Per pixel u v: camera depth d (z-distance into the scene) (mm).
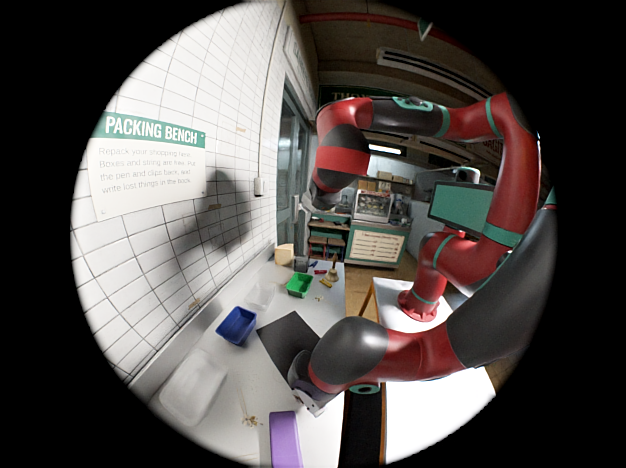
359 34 566
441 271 291
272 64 409
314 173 262
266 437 95
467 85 443
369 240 2017
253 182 600
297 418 148
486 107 90
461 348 72
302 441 96
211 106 255
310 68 914
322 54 952
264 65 365
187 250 303
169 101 137
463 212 290
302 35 497
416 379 97
